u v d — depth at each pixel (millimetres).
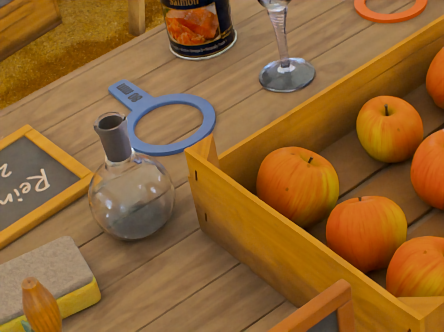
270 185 891
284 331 631
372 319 751
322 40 1176
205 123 1078
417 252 775
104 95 1161
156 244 950
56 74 2636
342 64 1131
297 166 884
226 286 892
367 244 829
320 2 1244
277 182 885
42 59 2707
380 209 832
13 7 2697
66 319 892
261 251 859
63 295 879
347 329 674
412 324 703
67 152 1087
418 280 764
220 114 1095
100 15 2842
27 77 2649
